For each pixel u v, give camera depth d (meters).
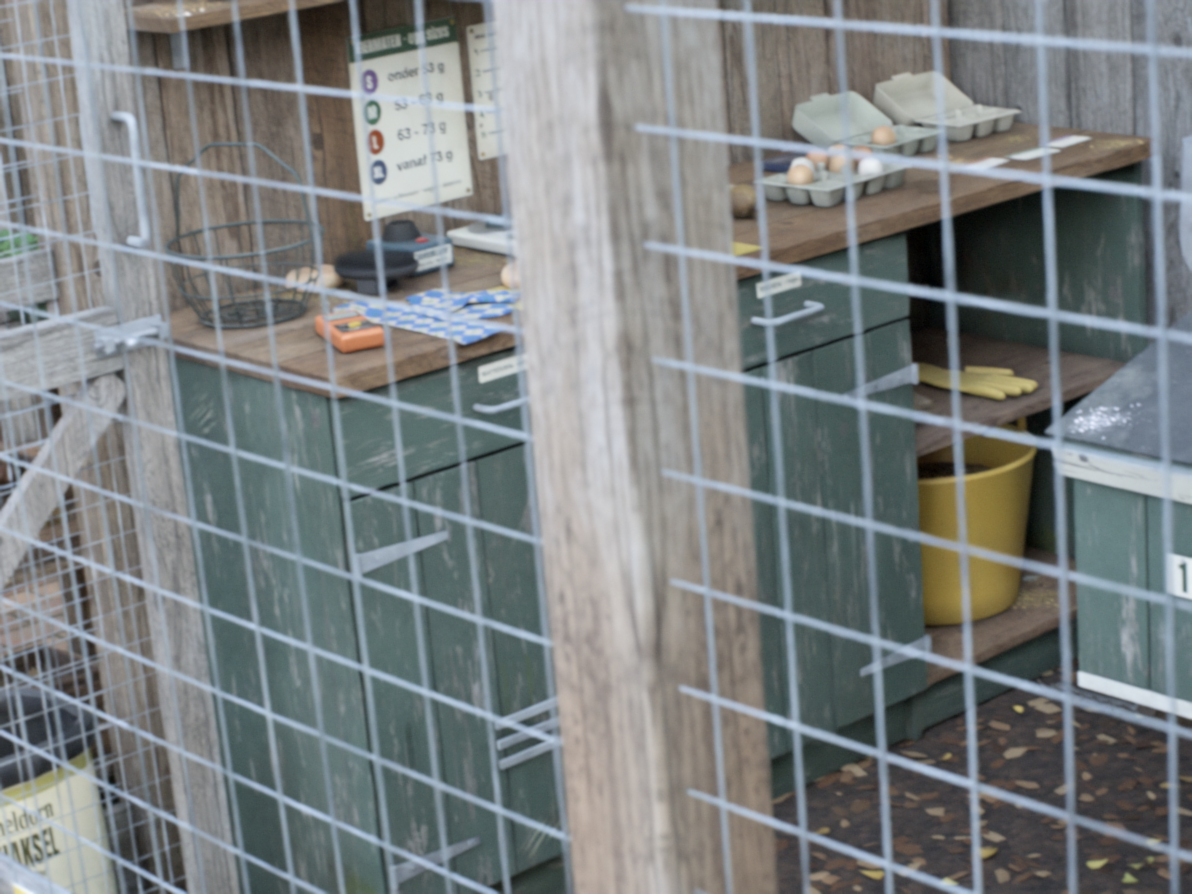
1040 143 4.604
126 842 4.094
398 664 3.681
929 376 4.679
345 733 3.726
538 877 3.971
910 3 4.889
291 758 3.855
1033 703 4.566
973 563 4.604
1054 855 4.018
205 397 3.784
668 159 1.160
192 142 3.941
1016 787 4.259
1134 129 4.790
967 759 4.378
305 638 3.743
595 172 1.145
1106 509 3.291
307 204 4.094
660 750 1.216
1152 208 4.800
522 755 3.851
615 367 1.168
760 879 1.274
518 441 3.756
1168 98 4.711
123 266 3.459
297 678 3.786
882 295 4.194
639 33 1.137
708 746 1.235
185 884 4.151
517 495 3.772
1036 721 4.500
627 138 1.142
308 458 3.621
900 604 4.343
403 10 4.152
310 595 3.704
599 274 1.160
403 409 3.614
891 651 4.347
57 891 1.823
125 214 3.448
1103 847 4.028
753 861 1.268
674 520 1.197
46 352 3.405
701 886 1.248
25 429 6.606
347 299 3.927
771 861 1.277
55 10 3.754
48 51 3.758
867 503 1.090
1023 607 4.703
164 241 3.937
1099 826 1.042
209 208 3.980
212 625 3.930
